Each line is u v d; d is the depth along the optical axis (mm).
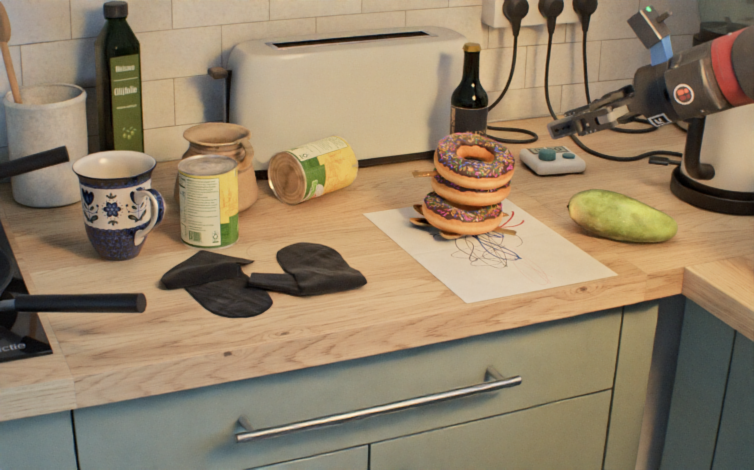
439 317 1377
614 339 1556
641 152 1917
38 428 1268
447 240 1567
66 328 1318
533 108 2065
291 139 1747
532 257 1521
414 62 1782
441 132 1844
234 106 1732
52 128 1599
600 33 2064
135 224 1459
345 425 1431
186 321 1342
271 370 1312
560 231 1604
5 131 1711
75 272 1454
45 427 1271
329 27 1858
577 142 1941
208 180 1488
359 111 1774
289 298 1402
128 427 1313
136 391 1254
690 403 1595
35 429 1267
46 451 1282
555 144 1942
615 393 1593
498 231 1590
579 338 1530
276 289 1410
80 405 1234
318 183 1657
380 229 1599
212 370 1282
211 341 1300
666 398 1697
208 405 1344
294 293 1405
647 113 1387
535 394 1535
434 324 1378
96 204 1439
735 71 1302
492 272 1477
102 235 1456
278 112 1726
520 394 1524
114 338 1300
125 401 1299
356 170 1708
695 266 1506
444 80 1815
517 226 1615
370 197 1706
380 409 1388
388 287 1435
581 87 2089
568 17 1975
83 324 1328
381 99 1781
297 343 1313
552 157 1795
